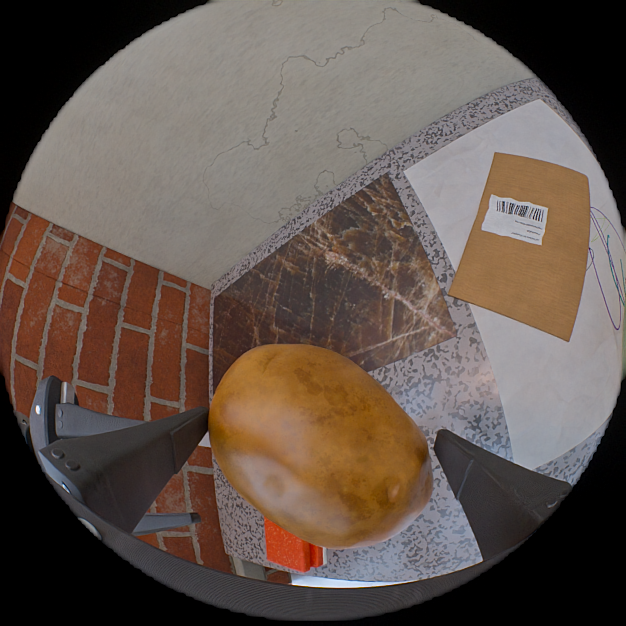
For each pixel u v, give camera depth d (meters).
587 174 0.201
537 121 0.262
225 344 0.571
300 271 0.487
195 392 0.567
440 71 0.313
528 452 0.198
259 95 0.341
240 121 0.373
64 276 0.422
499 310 0.262
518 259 0.258
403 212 0.384
